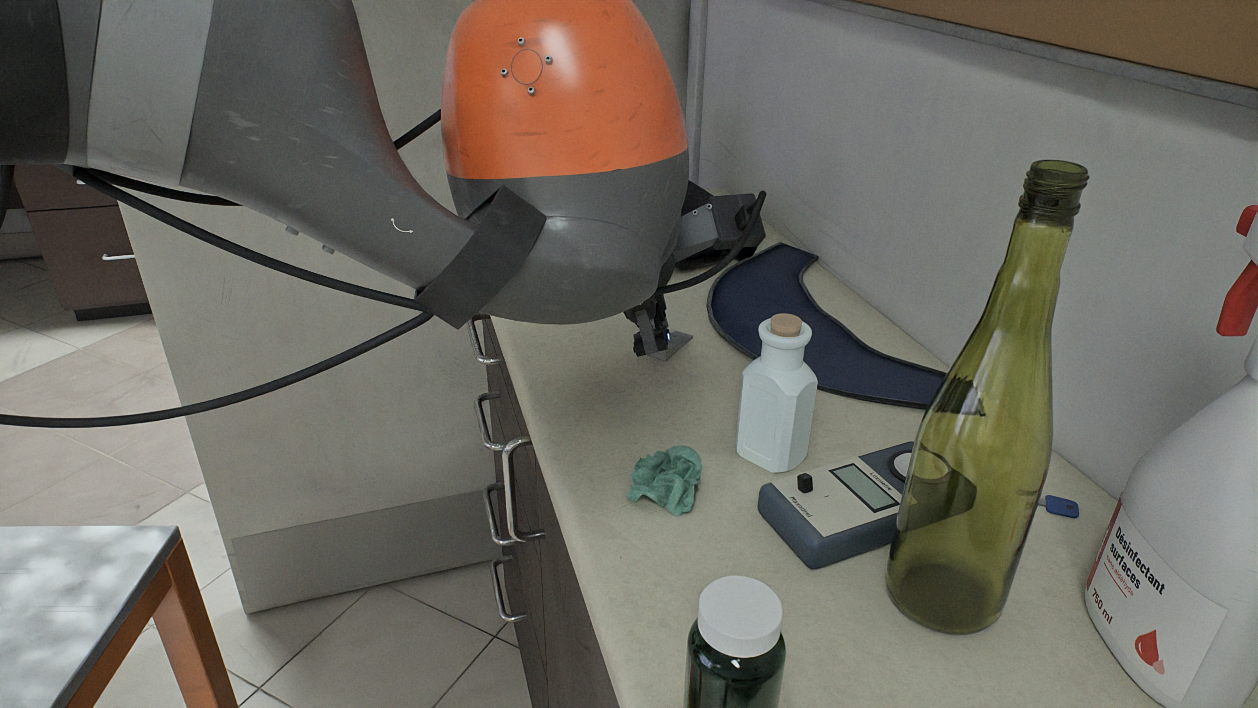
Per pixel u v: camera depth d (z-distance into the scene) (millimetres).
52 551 841
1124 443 634
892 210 884
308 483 1533
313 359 1420
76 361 2494
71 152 328
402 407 1520
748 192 1231
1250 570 422
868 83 896
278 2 316
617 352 842
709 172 1370
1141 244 596
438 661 1543
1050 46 633
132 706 1456
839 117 961
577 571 594
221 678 976
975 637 525
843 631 528
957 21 732
